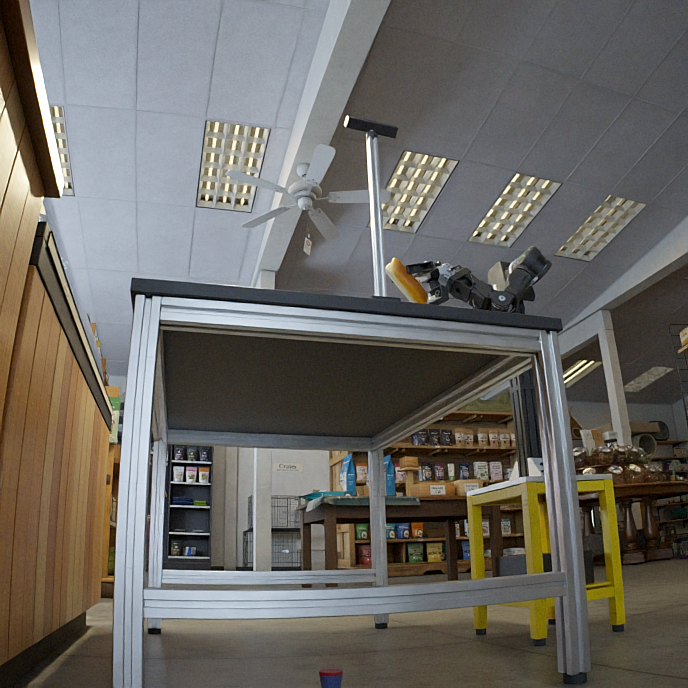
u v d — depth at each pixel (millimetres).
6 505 819
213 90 4600
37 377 997
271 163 5419
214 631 1959
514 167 5600
